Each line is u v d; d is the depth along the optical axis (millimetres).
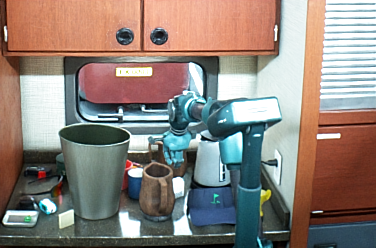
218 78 2284
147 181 1820
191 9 1900
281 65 1924
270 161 1913
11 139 2050
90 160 1787
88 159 1788
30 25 1887
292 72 1794
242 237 1140
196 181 2068
